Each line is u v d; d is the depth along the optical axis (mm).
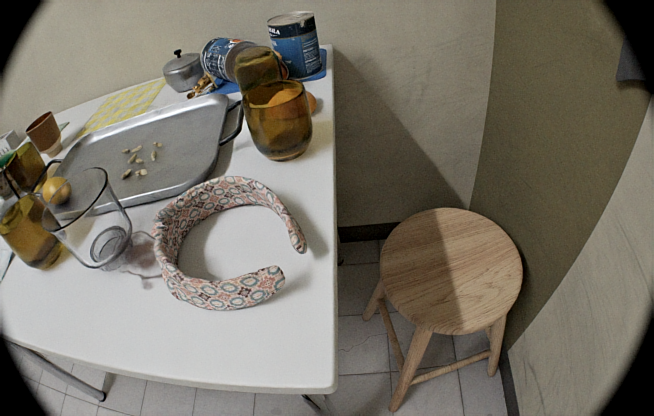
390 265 638
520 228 720
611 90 335
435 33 717
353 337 995
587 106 405
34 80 752
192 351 259
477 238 651
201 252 339
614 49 304
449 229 679
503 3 605
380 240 1249
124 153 517
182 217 342
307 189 384
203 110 572
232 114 545
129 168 478
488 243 636
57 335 275
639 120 288
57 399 863
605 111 361
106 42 710
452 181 1045
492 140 848
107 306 300
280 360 247
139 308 296
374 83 823
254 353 254
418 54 760
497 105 776
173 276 273
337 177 1046
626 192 335
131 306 298
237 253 332
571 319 483
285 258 320
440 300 569
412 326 989
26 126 870
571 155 476
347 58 777
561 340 511
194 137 506
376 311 1047
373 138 942
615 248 365
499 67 718
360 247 1240
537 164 610
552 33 453
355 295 1101
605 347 367
